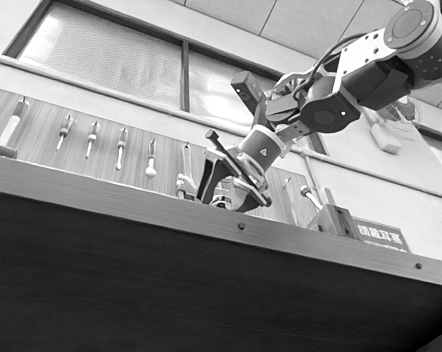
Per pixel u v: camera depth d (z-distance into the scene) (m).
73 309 0.481
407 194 2.171
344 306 0.526
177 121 1.780
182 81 2.148
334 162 2.060
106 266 0.427
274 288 0.483
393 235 1.823
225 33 2.790
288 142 0.609
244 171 0.609
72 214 0.369
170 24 2.515
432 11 0.406
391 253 0.507
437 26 0.408
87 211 0.365
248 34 2.966
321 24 3.005
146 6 2.566
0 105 1.361
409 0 0.483
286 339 0.580
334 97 0.496
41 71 1.607
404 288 0.506
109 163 1.374
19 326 0.498
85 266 0.424
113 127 1.519
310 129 0.562
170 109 1.826
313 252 0.448
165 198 0.414
